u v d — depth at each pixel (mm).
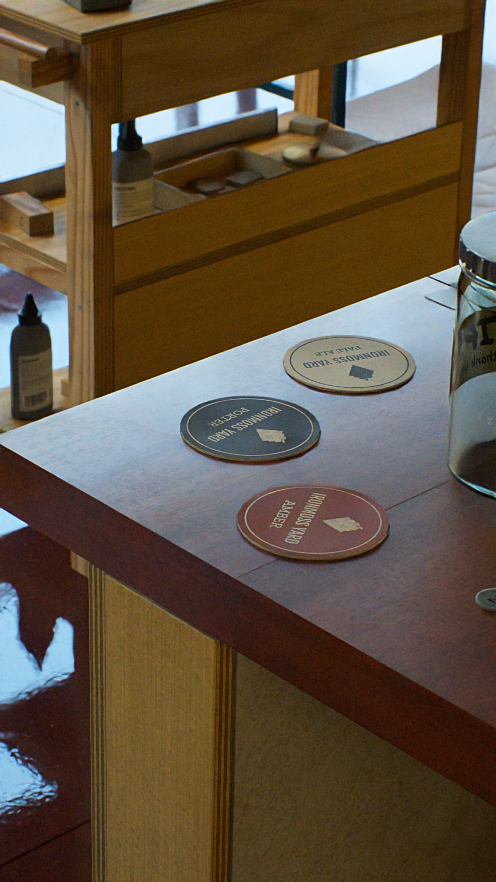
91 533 1482
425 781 1640
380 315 1741
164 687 1469
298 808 1540
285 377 1637
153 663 1470
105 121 3145
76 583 3478
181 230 3330
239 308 3481
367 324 1725
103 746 1552
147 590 1453
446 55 3683
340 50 3432
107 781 1558
